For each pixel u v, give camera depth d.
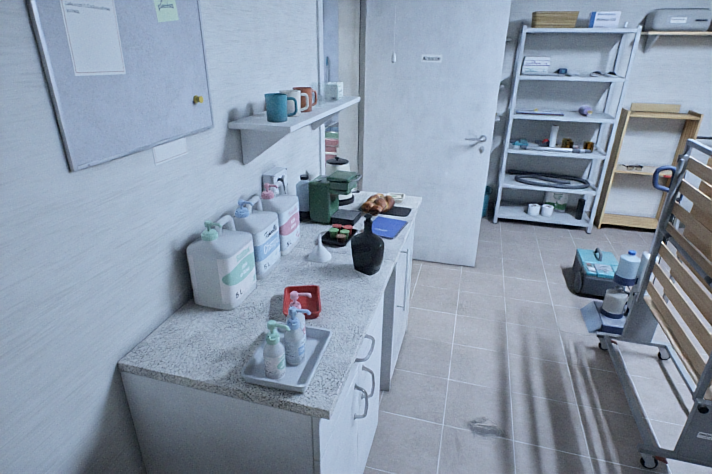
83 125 0.973
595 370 2.473
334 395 1.066
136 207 1.171
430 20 2.959
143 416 1.231
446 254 3.601
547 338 2.737
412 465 1.908
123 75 1.064
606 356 2.585
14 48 0.820
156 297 1.293
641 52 3.931
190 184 1.384
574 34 4.015
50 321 0.963
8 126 0.827
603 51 4.005
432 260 3.655
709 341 1.746
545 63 4.038
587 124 4.272
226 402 1.110
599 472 1.886
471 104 3.100
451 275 3.460
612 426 2.113
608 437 2.054
